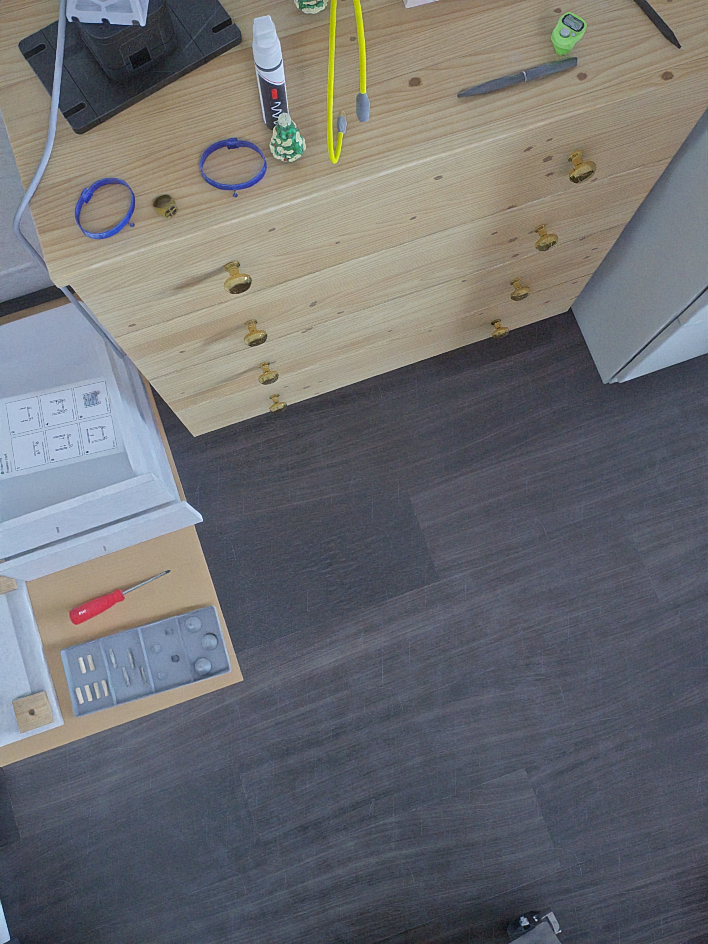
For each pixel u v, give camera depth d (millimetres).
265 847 1462
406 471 1594
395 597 1548
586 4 878
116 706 1501
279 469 1594
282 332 1188
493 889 1451
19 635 1509
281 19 872
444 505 1583
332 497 1584
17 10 873
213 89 856
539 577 1557
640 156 1031
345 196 875
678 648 1533
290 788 1481
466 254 1144
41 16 871
